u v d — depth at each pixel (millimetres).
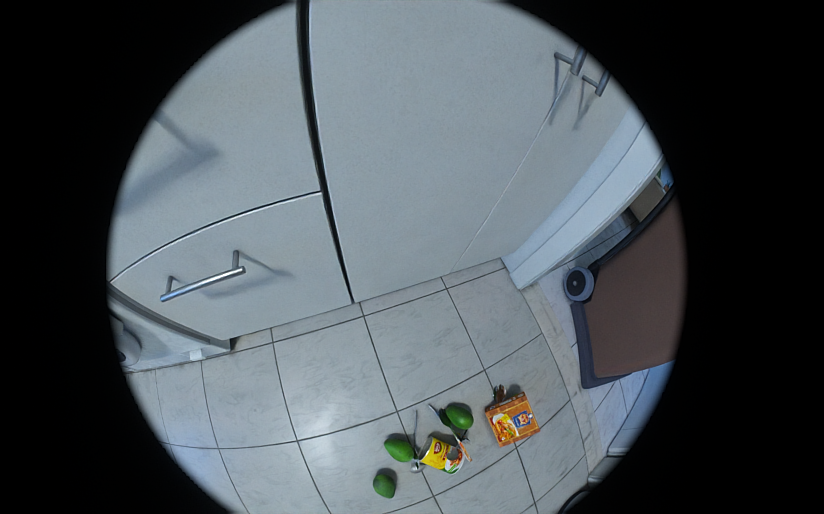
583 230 415
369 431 459
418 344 591
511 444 455
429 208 301
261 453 374
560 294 739
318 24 68
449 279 710
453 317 644
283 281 322
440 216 329
